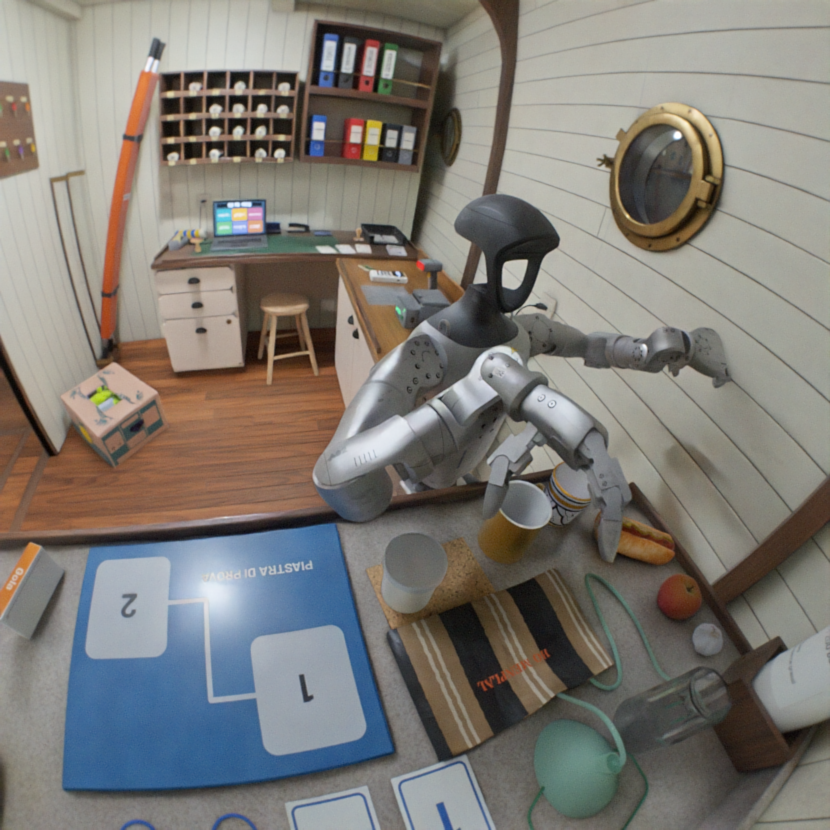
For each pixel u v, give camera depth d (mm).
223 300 1802
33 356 1236
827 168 336
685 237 661
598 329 995
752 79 394
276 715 306
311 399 2110
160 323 2262
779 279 481
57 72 960
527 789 289
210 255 1620
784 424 503
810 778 197
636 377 868
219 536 463
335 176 2068
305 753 283
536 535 472
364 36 1457
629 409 893
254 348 2409
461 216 454
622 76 690
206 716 285
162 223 1859
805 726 239
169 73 1189
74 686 255
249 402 1997
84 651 287
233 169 1825
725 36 399
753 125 434
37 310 1247
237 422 1863
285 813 241
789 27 286
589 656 405
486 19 1192
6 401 1564
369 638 404
